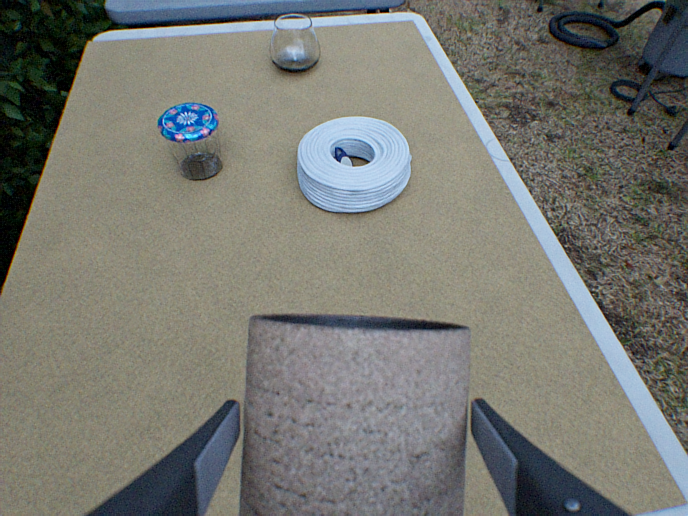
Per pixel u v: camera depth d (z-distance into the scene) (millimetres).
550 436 485
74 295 583
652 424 497
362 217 676
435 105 856
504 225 671
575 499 97
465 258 631
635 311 1460
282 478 135
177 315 567
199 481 117
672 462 473
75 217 665
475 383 520
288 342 138
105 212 673
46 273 603
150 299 581
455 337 144
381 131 710
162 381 514
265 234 652
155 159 747
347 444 130
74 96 853
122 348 539
